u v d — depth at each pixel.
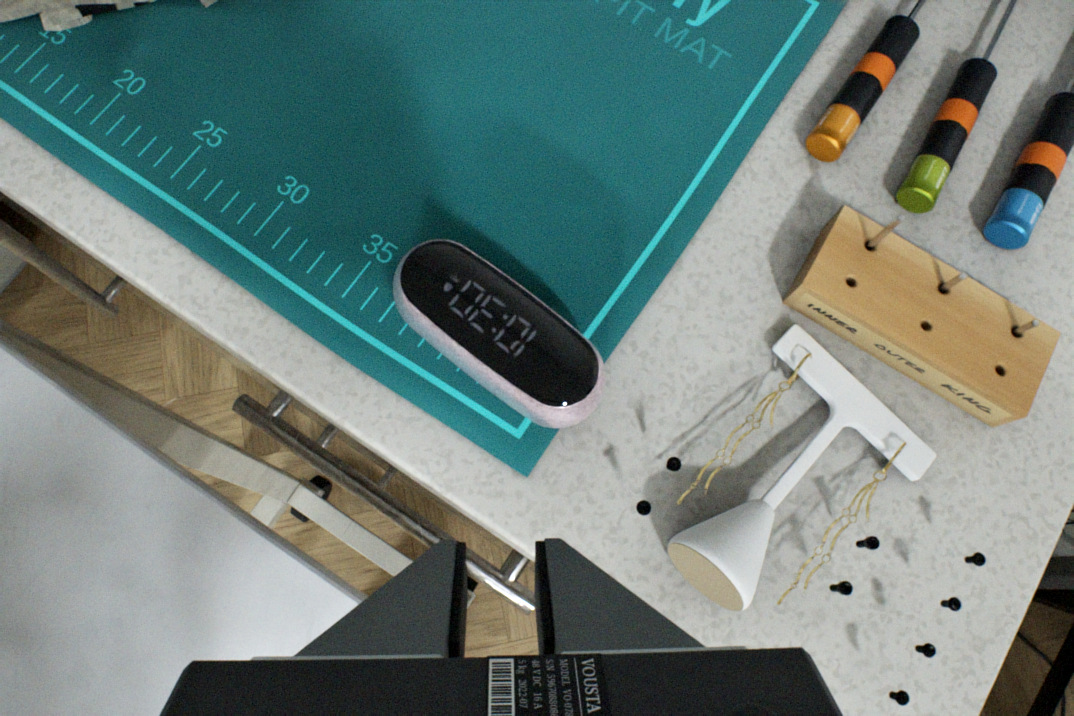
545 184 0.360
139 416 0.549
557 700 0.094
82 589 0.296
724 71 0.382
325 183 0.354
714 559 0.285
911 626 0.319
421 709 0.093
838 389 0.336
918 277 0.335
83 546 0.300
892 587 0.322
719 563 0.284
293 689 0.095
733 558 0.286
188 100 0.362
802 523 0.328
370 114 0.365
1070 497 0.337
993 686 1.177
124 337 1.248
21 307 1.251
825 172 0.373
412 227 0.351
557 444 0.331
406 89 0.369
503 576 0.417
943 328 0.329
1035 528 0.332
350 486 0.424
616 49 0.382
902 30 0.377
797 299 0.343
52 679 0.287
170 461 0.341
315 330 0.335
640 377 0.341
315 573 0.303
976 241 0.368
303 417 1.230
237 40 0.372
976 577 0.325
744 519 0.301
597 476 0.328
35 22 0.369
